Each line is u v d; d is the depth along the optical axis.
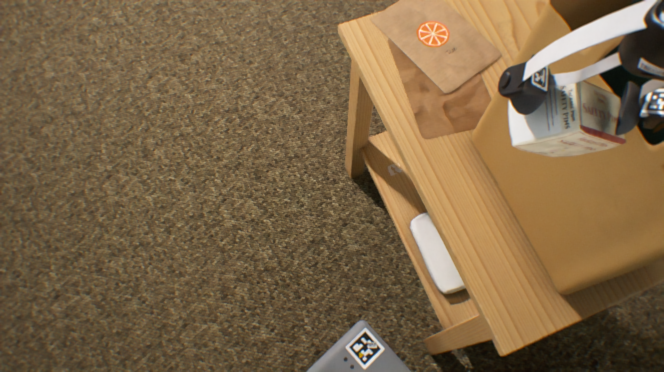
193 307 1.214
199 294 1.226
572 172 0.547
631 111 0.344
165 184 1.335
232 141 1.391
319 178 1.355
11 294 1.213
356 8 1.586
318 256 1.272
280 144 1.392
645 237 0.474
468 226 0.706
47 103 1.421
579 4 0.520
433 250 1.080
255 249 1.274
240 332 1.194
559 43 0.276
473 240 0.699
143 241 1.273
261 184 1.343
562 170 0.564
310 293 1.235
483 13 0.856
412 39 0.827
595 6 0.539
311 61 1.503
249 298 1.226
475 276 0.679
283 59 1.503
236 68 1.485
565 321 0.659
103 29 1.526
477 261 0.687
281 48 1.518
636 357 1.199
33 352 1.164
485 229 0.705
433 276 1.061
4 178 1.329
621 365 1.191
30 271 1.236
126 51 1.497
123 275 1.239
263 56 1.505
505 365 1.183
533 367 1.183
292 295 1.232
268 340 1.189
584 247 0.577
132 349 1.172
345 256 1.274
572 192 0.561
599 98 0.375
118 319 1.198
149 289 1.227
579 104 0.355
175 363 1.163
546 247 0.658
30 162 1.349
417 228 1.099
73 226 1.283
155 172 1.348
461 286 1.053
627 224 0.492
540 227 0.653
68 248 1.261
